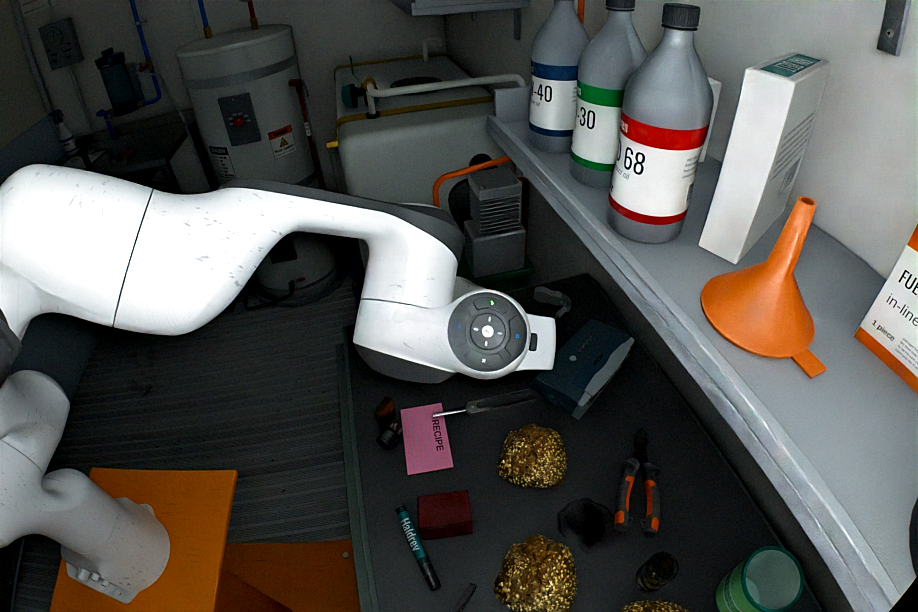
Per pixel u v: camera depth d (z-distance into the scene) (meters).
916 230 0.240
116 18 1.669
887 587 0.134
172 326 0.283
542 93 0.594
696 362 0.314
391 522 0.594
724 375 0.283
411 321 0.390
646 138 0.381
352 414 0.766
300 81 1.662
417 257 0.419
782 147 0.338
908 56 0.290
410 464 0.671
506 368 0.364
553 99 0.589
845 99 0.377
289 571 1.111
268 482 1.375
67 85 1.746
